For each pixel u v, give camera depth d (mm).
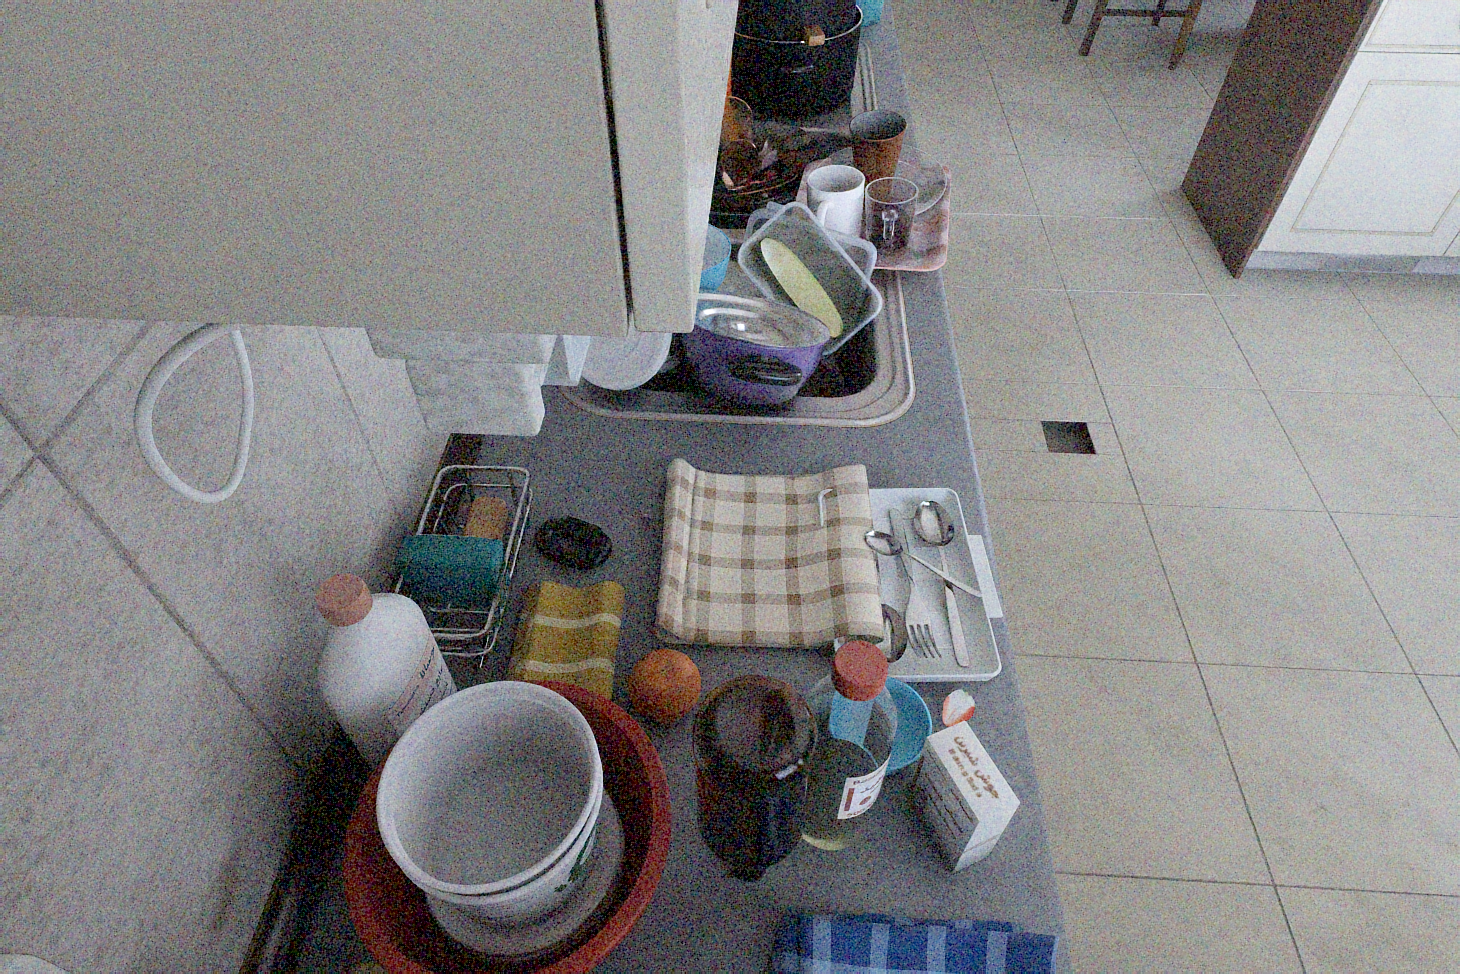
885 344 1143
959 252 2908
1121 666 1841
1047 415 2368
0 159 232
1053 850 1583
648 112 215
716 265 1102
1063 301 2721
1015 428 2334
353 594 584
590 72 207
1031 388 2443
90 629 465
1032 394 2426
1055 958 622
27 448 420
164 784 528
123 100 218
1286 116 2549
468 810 649
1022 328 2629
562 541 917
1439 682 1815
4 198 241
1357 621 1917
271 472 629
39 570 430
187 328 532
